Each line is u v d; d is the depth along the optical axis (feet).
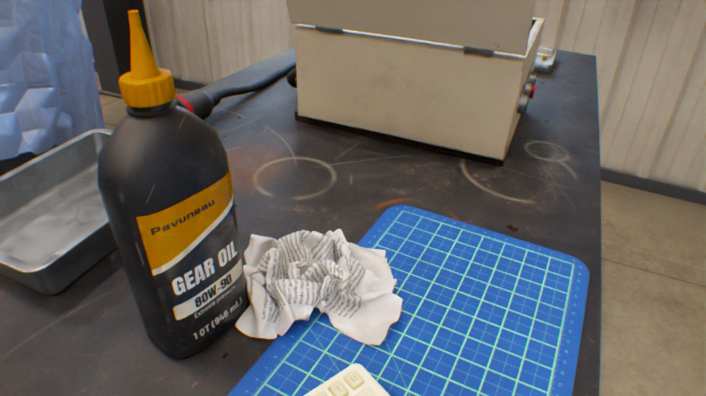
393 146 2.357
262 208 1.855
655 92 6.771
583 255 1.646
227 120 2.591
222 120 2.590
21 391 1.109
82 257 1.452
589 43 6.865
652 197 7.316
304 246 1.434
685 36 6.219
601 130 7.406
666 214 6.896
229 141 2.364
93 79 7.015
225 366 1.214
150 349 1.250
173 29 10.346
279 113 2.690
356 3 1.964
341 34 2.152
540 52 3.943
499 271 1.551
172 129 0.958
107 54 10.034
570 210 1.896
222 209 1.122
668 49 6.413
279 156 2.236
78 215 1.756
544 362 1.234
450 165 2.201
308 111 2.453
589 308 1.421
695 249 6.156
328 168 2.146
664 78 6.621
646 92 6.830
